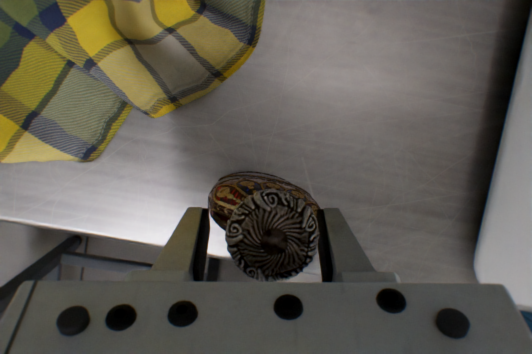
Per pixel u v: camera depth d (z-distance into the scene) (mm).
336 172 220
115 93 199
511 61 217
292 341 87
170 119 213
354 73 214
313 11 210
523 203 207
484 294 96
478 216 226
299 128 216
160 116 212
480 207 225
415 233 225
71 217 216
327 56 213
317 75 214
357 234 224
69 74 206
